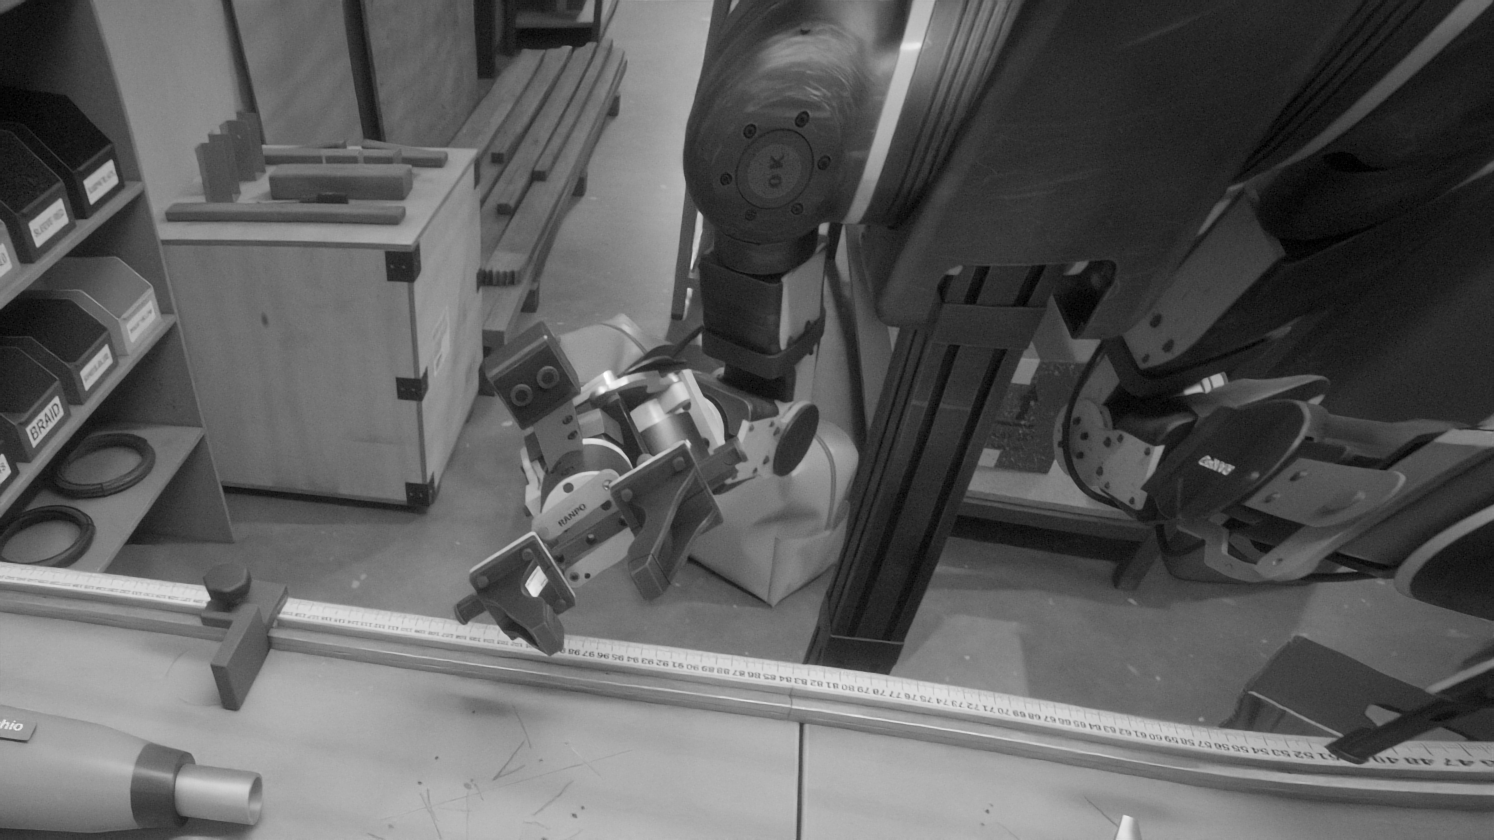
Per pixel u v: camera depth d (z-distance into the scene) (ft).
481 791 1.894
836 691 1.960
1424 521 1.668
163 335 5.991
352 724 2.022
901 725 1.906
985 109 1.533
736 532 6.284
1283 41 1.501
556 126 11.464
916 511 2.216
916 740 1.927
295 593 6.905
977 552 6.896
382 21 10.191
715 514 1.519
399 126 11.026
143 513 5.950
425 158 6.522
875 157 1.609
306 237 5.831
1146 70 1.502
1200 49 1.495
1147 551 6.329
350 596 6.860
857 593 2.439
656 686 1.992
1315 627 6.267
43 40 4.808
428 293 6.227
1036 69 1.496
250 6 7.811
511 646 2.085
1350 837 1.737
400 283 5.895
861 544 2.348
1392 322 5.561
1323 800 1.790
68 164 5.091
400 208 5.881
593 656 2.054
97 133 4.933
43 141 5.030
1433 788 1.746
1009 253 1.657
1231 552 1.930
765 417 2.112
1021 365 5.959
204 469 6.795
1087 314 1.812
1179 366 1.973
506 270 8.888
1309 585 6.523
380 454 6.955
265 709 2.059
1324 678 4.225
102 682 2.132
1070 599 6.556
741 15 1.644
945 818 1.804
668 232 10.681
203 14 7.351
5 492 4.694
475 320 7.666
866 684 1.968
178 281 6.201
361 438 6.884
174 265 6.111
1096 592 6.596
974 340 1.865
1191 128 1.543
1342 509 1.684
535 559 1.623
